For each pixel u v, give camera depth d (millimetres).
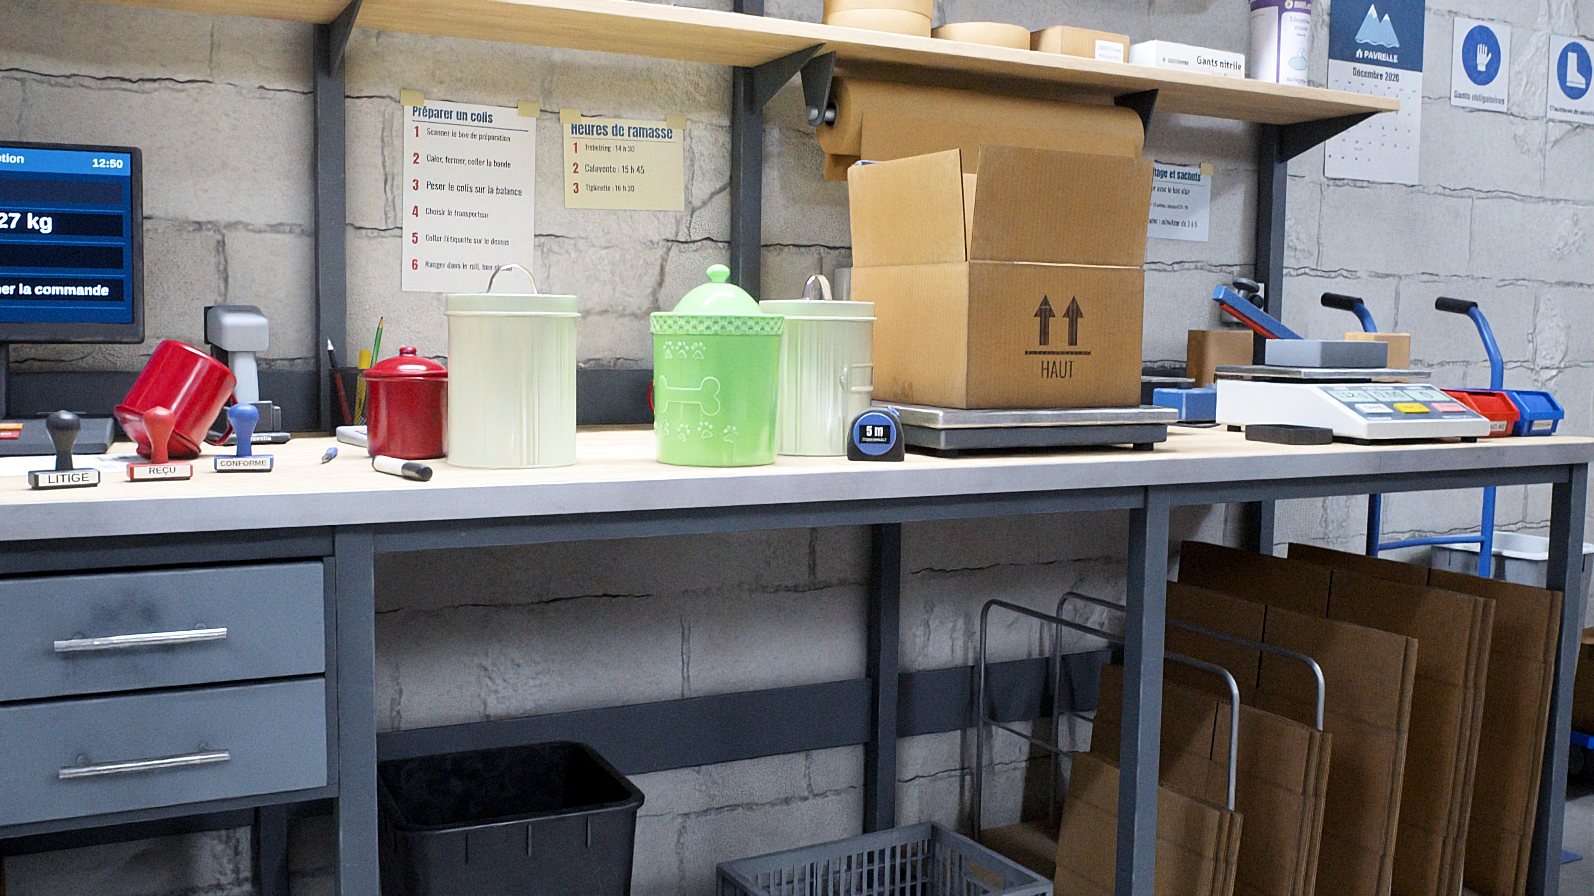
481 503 1495
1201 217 2954
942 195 1882
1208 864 2124
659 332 1710
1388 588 2492
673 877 2527
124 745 1378
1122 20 2822
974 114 2380
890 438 1790
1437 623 2399
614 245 2380
